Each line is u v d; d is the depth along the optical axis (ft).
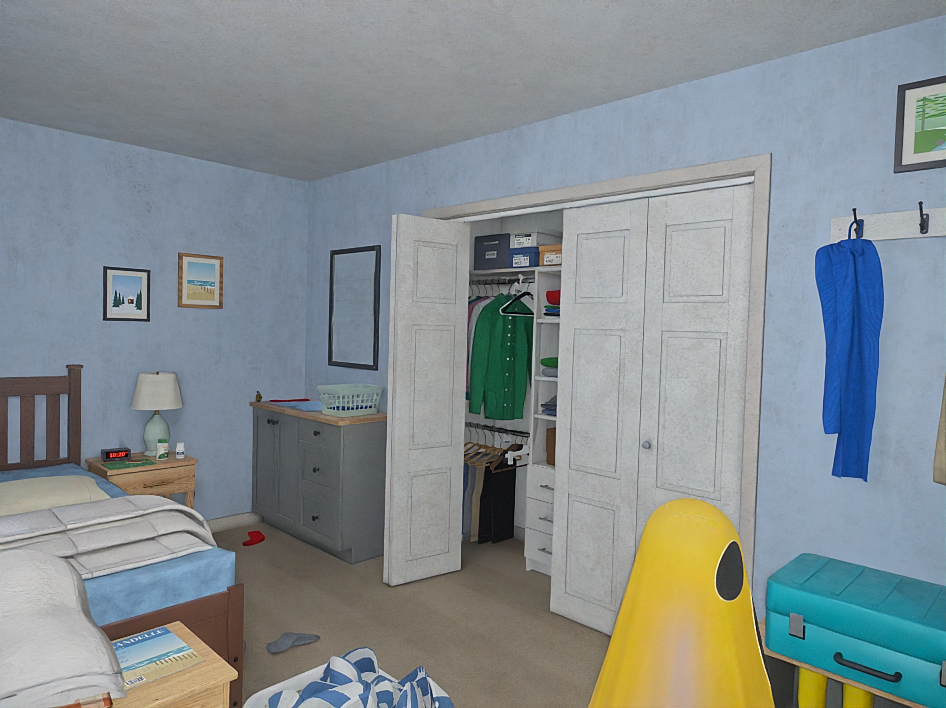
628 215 9.290
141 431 12.706
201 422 13.562
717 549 3.845
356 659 6.626
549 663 8.782
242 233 14.027
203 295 13.422
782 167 7.675
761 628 6.741
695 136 8.437
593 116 9.550
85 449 12.006
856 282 6.936
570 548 10.060
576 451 9.956
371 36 7.424
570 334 10.020
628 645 3.995
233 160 13.319
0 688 4.023
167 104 9.968
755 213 7.871
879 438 6.983
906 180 6.799
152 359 12.794
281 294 14.768
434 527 11.597
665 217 8.883
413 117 10.257
